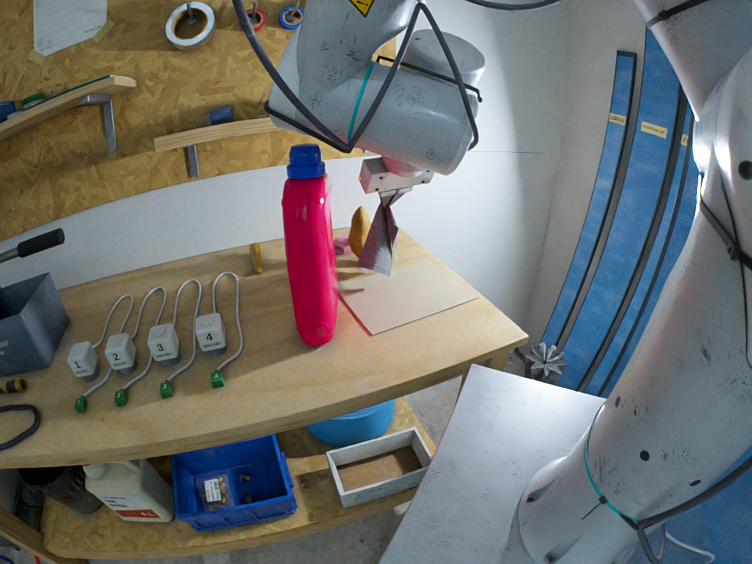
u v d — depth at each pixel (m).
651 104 0.669
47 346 0.450
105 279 0.730
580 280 1.077
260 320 0.602
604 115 0.897
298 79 0.288
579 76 0.928
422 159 0.337
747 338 0.086
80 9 0.370
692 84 0.128
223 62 0.613
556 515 0.225
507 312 1.477
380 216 0.630
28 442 0.298
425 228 1.082
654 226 0.838
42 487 0.451
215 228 0.824
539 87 0.968
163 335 0.468
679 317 0.131
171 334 0.478
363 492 0.765
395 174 0.510
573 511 0.205
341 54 0.263
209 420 0.409
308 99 0.297
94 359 0.445
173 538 0.635
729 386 0.096
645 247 0.809
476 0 0.205
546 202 1.243
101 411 0.389
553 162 1.156
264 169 0.803
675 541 0.190
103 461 0.390
